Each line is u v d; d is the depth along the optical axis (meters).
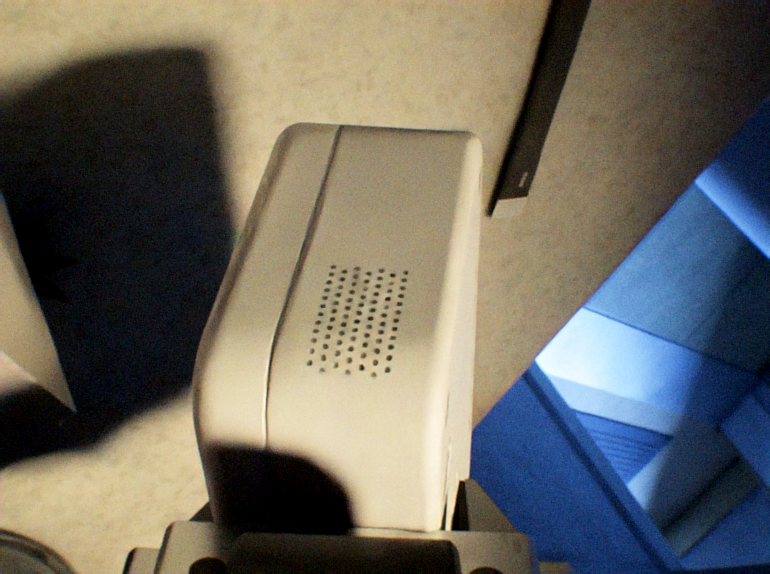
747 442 2.423
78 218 0.311
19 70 0.274
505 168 0.370
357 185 0.202
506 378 0.453
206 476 0.184
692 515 2.693
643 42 0.358
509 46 0.336
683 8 0.355
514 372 0.452
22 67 0.273
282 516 0.186
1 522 0.383
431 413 0.169
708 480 2.657
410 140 0.212
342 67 0.315
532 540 0.184
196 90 0.300
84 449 0.376
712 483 2.679
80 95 0.286
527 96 0.353
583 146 0.379
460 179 0.203
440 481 0.178
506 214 0.380
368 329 0.175
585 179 0.391
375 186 0.202
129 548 0.423
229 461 0.178
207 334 0.177
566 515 1.269
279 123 0.319
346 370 0.171
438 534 0.183
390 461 0.172
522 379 1.509
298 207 0.198
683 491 2.638
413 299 0.180
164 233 0.328
